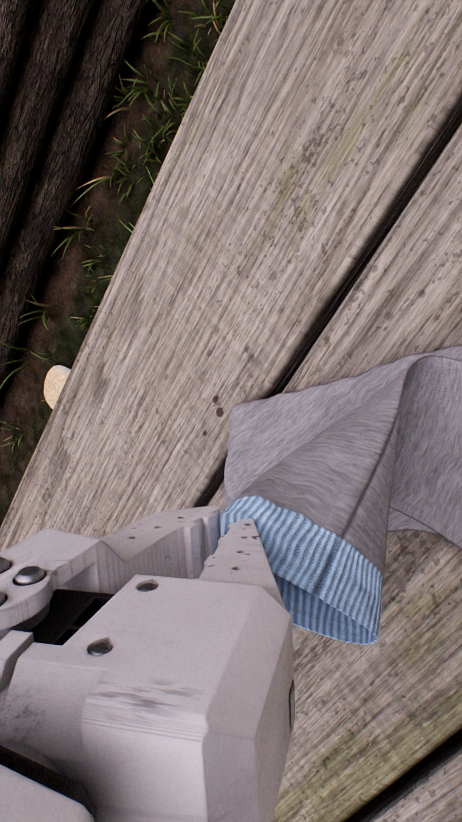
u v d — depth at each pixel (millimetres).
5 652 102
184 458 319
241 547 153
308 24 253
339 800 277
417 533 243
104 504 362
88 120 1314
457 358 224
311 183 259
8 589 114
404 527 244
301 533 177
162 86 1275
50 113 1261
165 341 320
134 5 1208
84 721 87
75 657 98
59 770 90
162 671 94
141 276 327
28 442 1694
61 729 92
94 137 1354
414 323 236
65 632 113
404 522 243
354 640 185
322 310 263
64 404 378
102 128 1376
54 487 392
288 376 286
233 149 282
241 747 86
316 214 258
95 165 1423
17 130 1249
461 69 218
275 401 276
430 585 241
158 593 117
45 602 115
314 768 284
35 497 407
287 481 185
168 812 86
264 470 277
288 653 114
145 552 151
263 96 270
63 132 1317
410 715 251
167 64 1261
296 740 289
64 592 127
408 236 235
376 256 243
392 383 213
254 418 279
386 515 194
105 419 355
